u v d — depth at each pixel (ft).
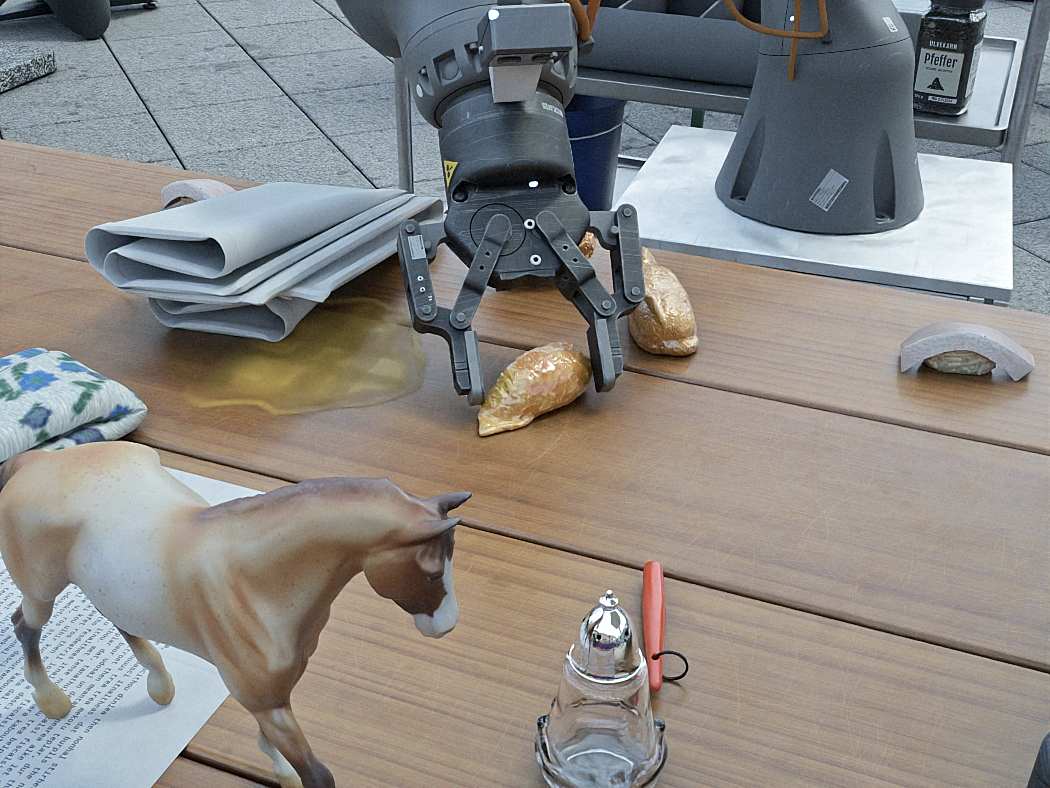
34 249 2.883
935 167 5.134
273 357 2.445
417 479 2.094
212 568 1.269
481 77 2.274
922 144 11.037
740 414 2.283
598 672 1.415
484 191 2.304
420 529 1.188
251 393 2.330
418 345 2.493
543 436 2.212
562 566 1.899
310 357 2.446
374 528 1.197
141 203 3.118
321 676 1.691
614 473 2.115
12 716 1.621
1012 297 8.427
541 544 1.960
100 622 1.779
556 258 2.300
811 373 2.415
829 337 2.543
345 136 11.066
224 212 2.626
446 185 2.330
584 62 6.415
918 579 1.881
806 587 1.862
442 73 2.302
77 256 2.848
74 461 1.386
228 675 1.290
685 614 1.807
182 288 2.348
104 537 1.328
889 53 4.356
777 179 4.546
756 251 4.397
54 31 13.981
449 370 2.411
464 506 2.029
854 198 4.489
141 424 2.233
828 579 1.879
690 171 5.067
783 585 1.866
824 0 4.239
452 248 2.327
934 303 2.681
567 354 2.290
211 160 10.517
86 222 3.012
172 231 2.338
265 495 1.263
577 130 6.857
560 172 2.295
